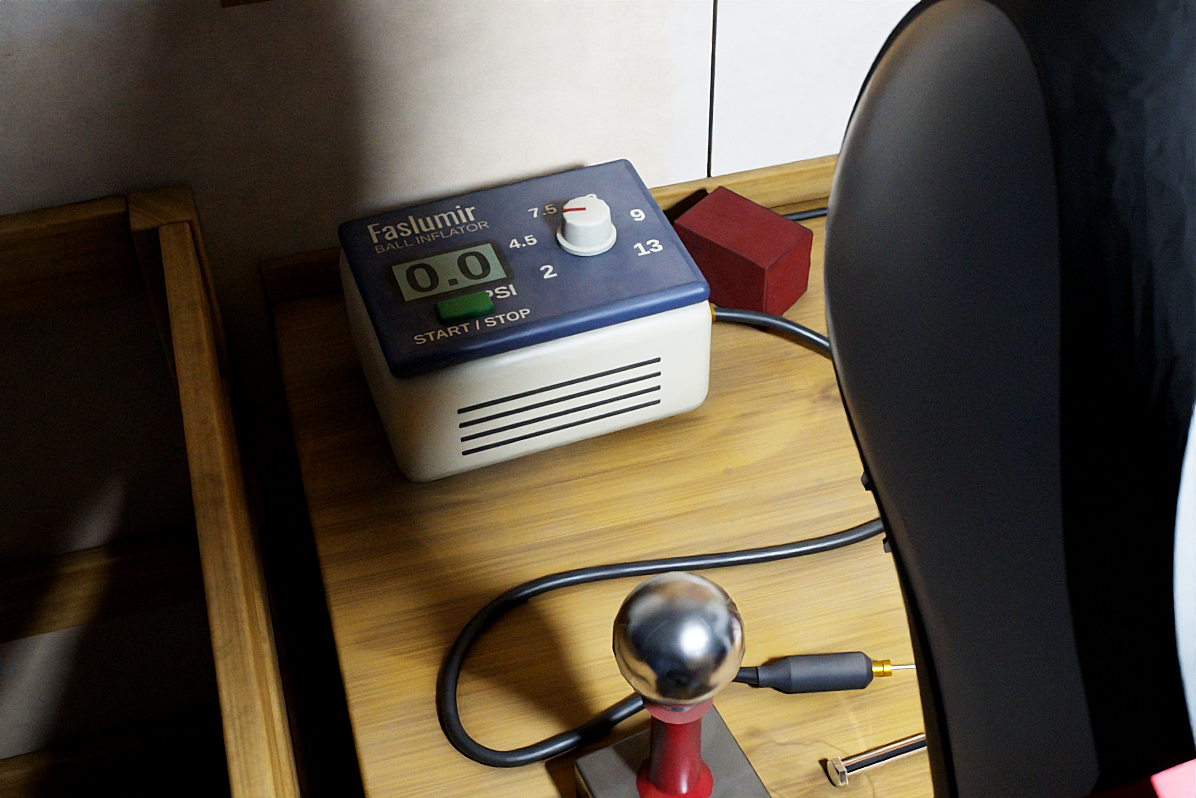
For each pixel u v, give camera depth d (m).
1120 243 0.177
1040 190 0.184
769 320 0.953
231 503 0.768
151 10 0.877
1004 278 0.187
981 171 0.190
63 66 0.885
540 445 0.900
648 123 1.024
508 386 0.859
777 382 0.963
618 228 0.904
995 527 0.190
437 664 0.815
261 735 0.668
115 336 1.020
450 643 0.824
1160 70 0.178
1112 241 0.177
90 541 1.137
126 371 1.042
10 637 1.149
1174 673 0.167
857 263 0.215
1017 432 0.186
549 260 0.885
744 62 1.013
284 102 0.939
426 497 0.899
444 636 0.828
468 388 0.850
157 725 1.284
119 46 0.886
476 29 0.942
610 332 0.865
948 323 0.195
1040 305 0.183
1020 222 0.185
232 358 1.060
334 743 1.382
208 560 0.737
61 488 1.095
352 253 0.893
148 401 1.064
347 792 1.438
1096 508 0.177
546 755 0.768
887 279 0.206
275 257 1.014
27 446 1.062
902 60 0.213
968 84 0.195
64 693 1.240
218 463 0.782
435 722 0.789
